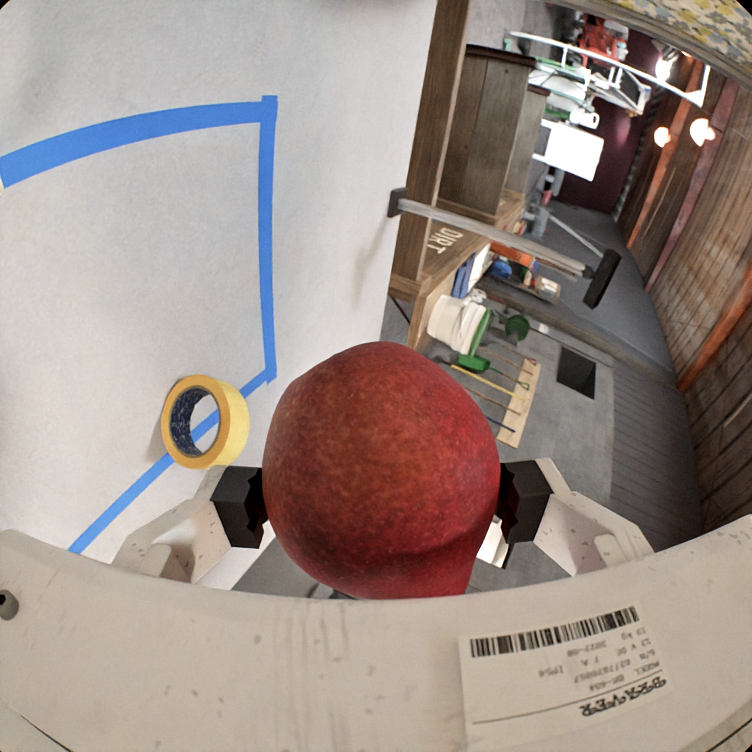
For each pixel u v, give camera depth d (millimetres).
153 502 431
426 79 735
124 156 215
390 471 69
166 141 242
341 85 390
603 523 67
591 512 71
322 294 627
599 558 59
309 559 74
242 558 779
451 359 5492
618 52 4859
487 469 79
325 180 479
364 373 80
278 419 85
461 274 1445
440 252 1481
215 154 299
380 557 69
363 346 89
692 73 7000
